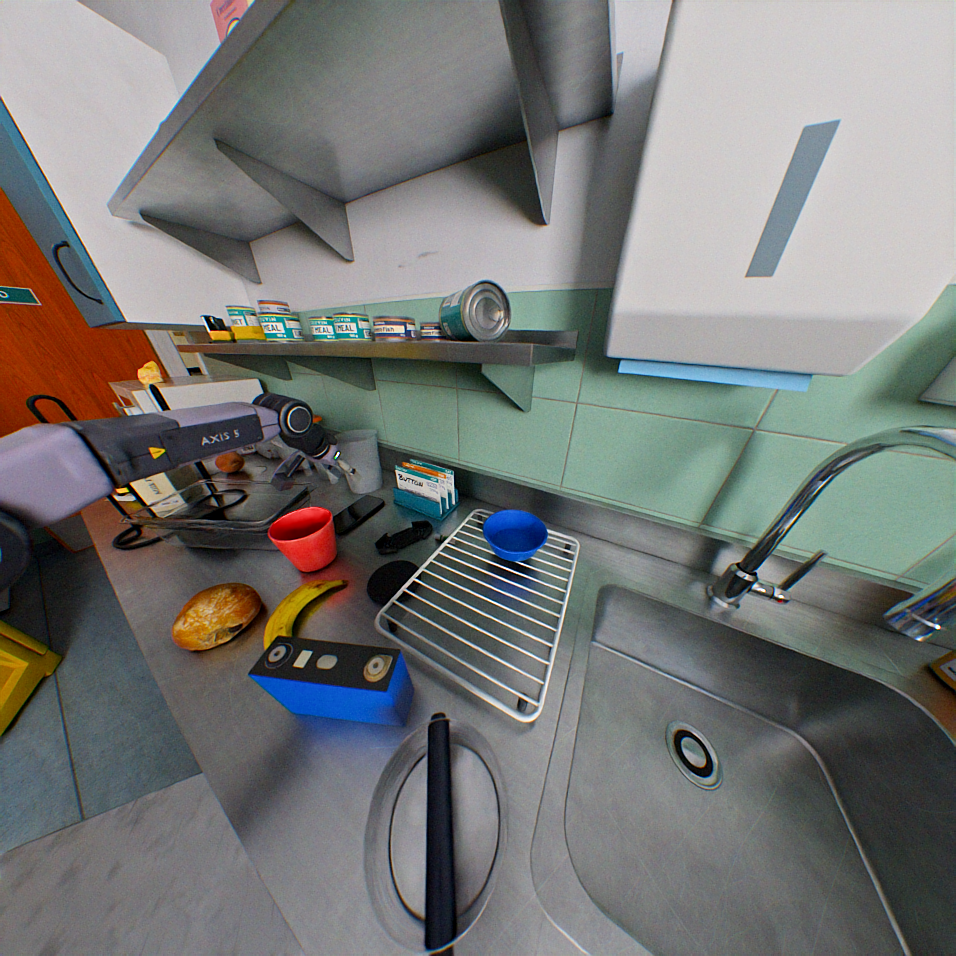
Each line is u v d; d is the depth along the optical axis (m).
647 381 0.417
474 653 0.347
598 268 0.379
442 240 0.467
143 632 0.342
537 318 0.454
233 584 0.373
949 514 0.308
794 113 0.181
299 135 0.341
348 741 0.258
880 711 0.318
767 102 0.184
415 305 0.555
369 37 0.225
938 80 0.148
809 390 0.327
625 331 0.314
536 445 0.571
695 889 0.273
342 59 0.244
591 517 0.559
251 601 0.366
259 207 0.528
